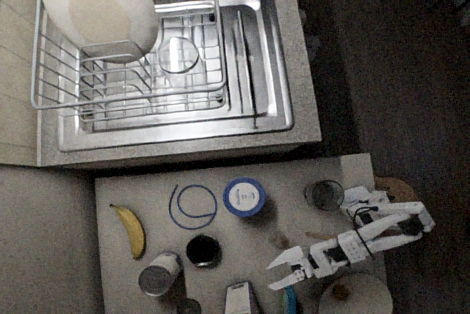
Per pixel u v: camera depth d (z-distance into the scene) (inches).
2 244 13.78
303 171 23.93
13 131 15.15
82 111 16.88
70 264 19.55
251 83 18.18
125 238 23.00
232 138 17.49
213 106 17.94
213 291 22.44
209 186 23.69
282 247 22.98
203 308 22.23
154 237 23.04
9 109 14.95
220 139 17.48
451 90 55.79
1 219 13.95
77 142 17.30
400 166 53.34
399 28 57.77
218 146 17.41
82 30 14.03
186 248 21.68
